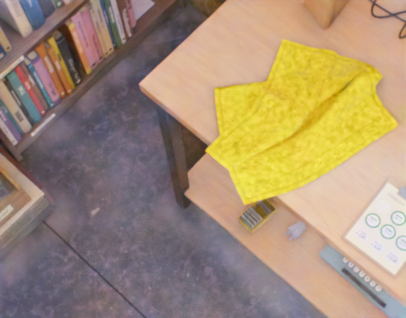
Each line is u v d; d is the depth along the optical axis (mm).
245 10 1432
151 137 2200
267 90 1320
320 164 1289
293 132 1299
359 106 1326
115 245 2064
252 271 2024
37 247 2067
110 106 2247
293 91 1329
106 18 2073
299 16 1423
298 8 1431
